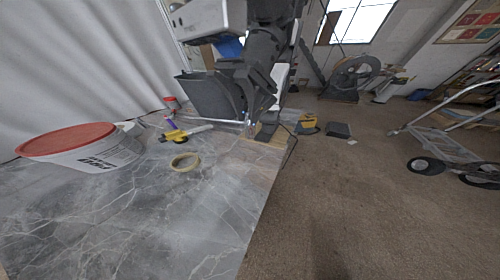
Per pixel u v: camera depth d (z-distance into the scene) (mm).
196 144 474
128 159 384
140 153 420
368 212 892
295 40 320
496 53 2165
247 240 229
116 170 367
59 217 261
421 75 2838
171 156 418
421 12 2380
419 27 2522
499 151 1460
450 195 1001
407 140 1647
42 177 346
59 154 273
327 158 1359
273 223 834
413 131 1435
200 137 514
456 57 2458
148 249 218
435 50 2483
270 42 146
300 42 3017
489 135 1751
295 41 322
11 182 332
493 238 766
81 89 485
